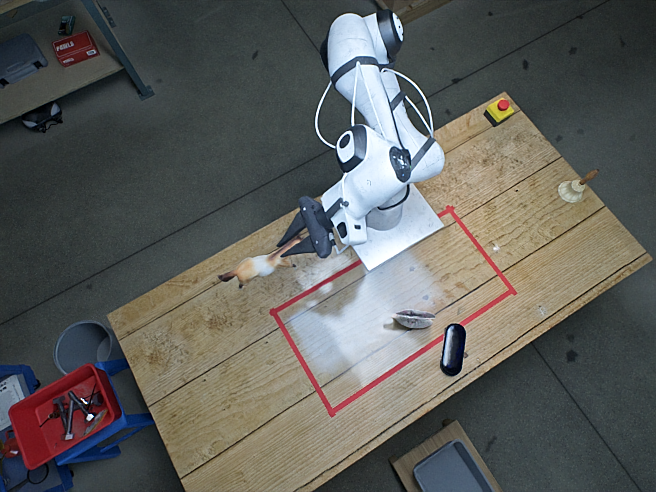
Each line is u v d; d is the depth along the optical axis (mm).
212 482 1218
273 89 2542
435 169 1113
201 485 1216
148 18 2708
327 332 1345
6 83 2273
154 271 2203
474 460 1685
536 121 2465
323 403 1280
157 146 2427
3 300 2161
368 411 1273
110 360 1702
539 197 1483
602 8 2713
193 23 2695
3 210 2311
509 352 1324
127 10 2728
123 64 2269
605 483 1899
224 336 1342
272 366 1314
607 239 1435
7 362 2069
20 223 2288
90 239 2258
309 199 924
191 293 1385
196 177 2367
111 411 1466
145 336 1344
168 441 1251
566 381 2030
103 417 1560
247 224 2280
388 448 1944
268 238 1441
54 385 1503
